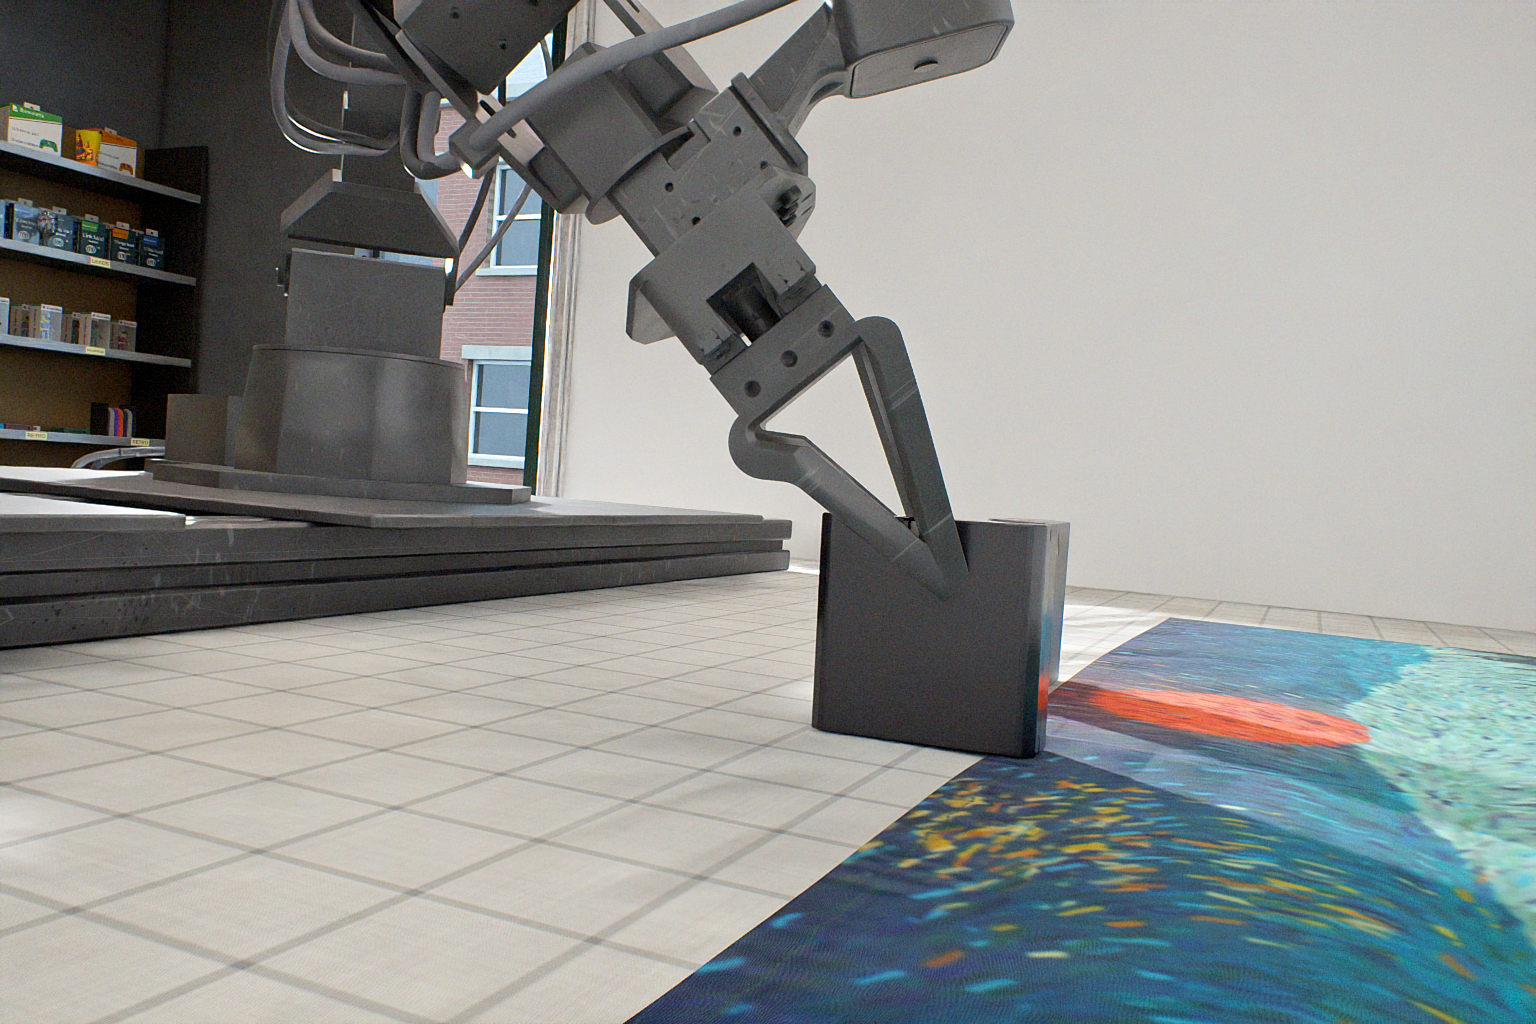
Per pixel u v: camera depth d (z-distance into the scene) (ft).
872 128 3.543
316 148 1.986
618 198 1.092
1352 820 0.947
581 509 2.299
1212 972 0.616
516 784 0.888
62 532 1.202
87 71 15.158
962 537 1.093
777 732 1.134
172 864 0.672
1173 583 3.187
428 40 1.103
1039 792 0.965
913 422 1.018
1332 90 3.035
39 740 0.916
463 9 1.091
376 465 2.228
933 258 3.464
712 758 1.012
